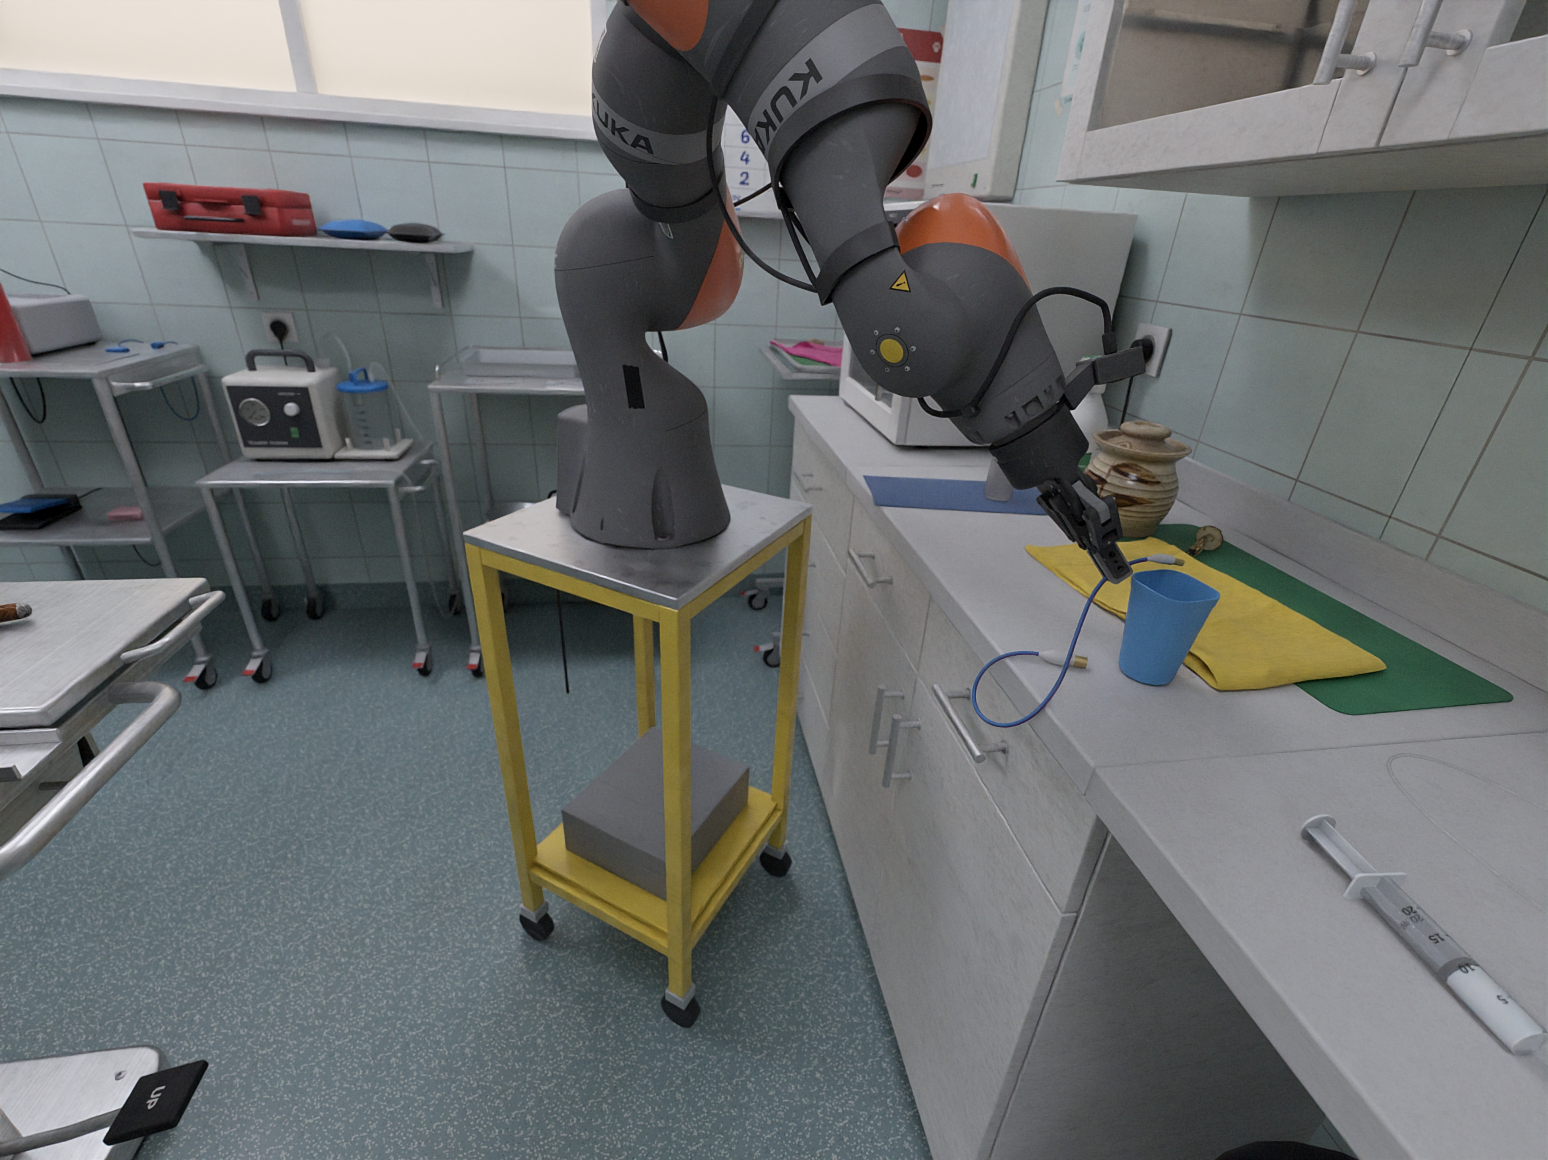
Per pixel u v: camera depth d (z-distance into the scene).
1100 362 0.598
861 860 1.311
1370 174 0.705
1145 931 0.684
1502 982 0.411
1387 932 0.438
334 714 1.945
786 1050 1.208
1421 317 0.817
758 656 2.323
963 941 0.869
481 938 1.366
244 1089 1.112
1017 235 1.221
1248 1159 0.624
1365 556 0.875
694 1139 1.083
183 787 1.675
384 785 1.715
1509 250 0.732
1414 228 0.822
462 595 2.505
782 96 0.524
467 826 1.614
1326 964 0.416
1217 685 0.669
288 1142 1.053
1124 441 0.992
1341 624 0.806
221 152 1.839
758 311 2.235
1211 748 0.593
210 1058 1.150
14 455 2.081
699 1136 1.087
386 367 2.135
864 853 1.290
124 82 1.788
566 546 0.961
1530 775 0.583
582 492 0.997
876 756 1.203
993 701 0.774
